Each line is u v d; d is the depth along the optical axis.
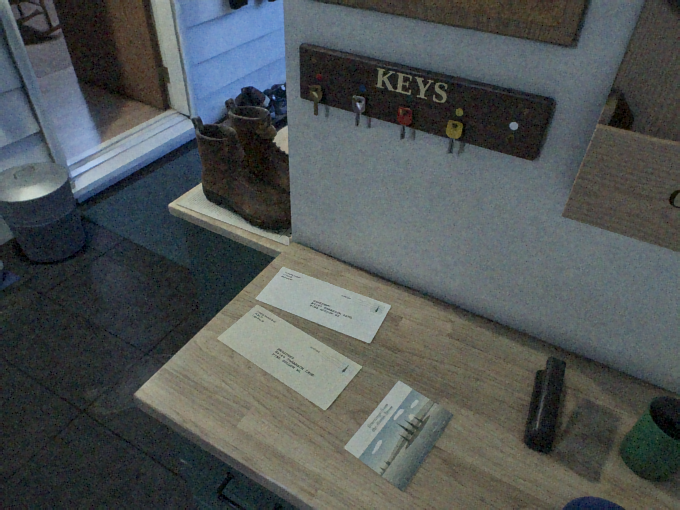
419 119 0.765
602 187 0.615
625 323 0.802
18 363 1.859
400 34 0.724
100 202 2.664
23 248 2.256
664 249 0.706
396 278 1.007
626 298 0.777
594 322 0.830
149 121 3.074
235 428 0.752
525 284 0.857
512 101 0.680
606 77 0.623
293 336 0.890
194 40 2.994
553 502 0.682
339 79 0.796
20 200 2.045
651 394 0.821
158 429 1.674
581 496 0.689
